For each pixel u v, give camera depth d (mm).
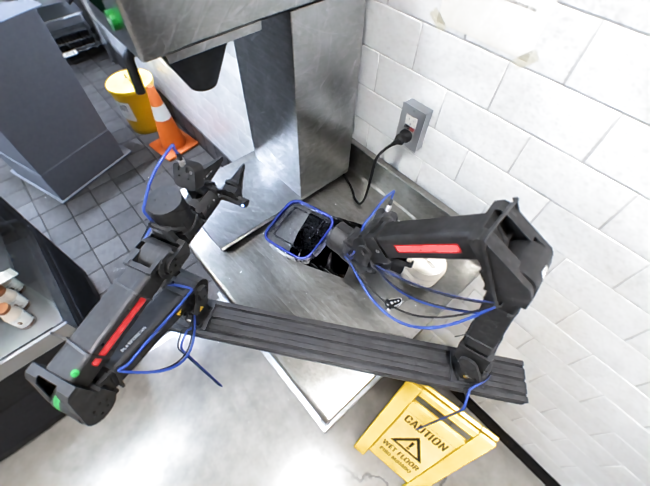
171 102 2518
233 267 923
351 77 828
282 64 717
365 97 951
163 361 1621
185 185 605
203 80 665
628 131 538
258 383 1569
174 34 506
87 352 501
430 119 823
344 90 842
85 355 497
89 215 2115
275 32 675
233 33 571
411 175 981
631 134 537
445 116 786
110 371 561
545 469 1302
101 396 530
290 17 617
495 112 690
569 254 735
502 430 1380
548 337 915
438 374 741
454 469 1073
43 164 1968
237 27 563
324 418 723
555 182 674
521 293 432
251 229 959
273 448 1425
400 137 844
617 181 590
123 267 1908
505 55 617
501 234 460
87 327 521
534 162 684
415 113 812
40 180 2054
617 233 635
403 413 1102
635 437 870
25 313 1159
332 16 675
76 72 3029
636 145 540
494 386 727
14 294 1170
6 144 1856
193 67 624
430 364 753
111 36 2829
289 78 726
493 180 781
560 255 754
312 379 763
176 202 563
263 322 805
